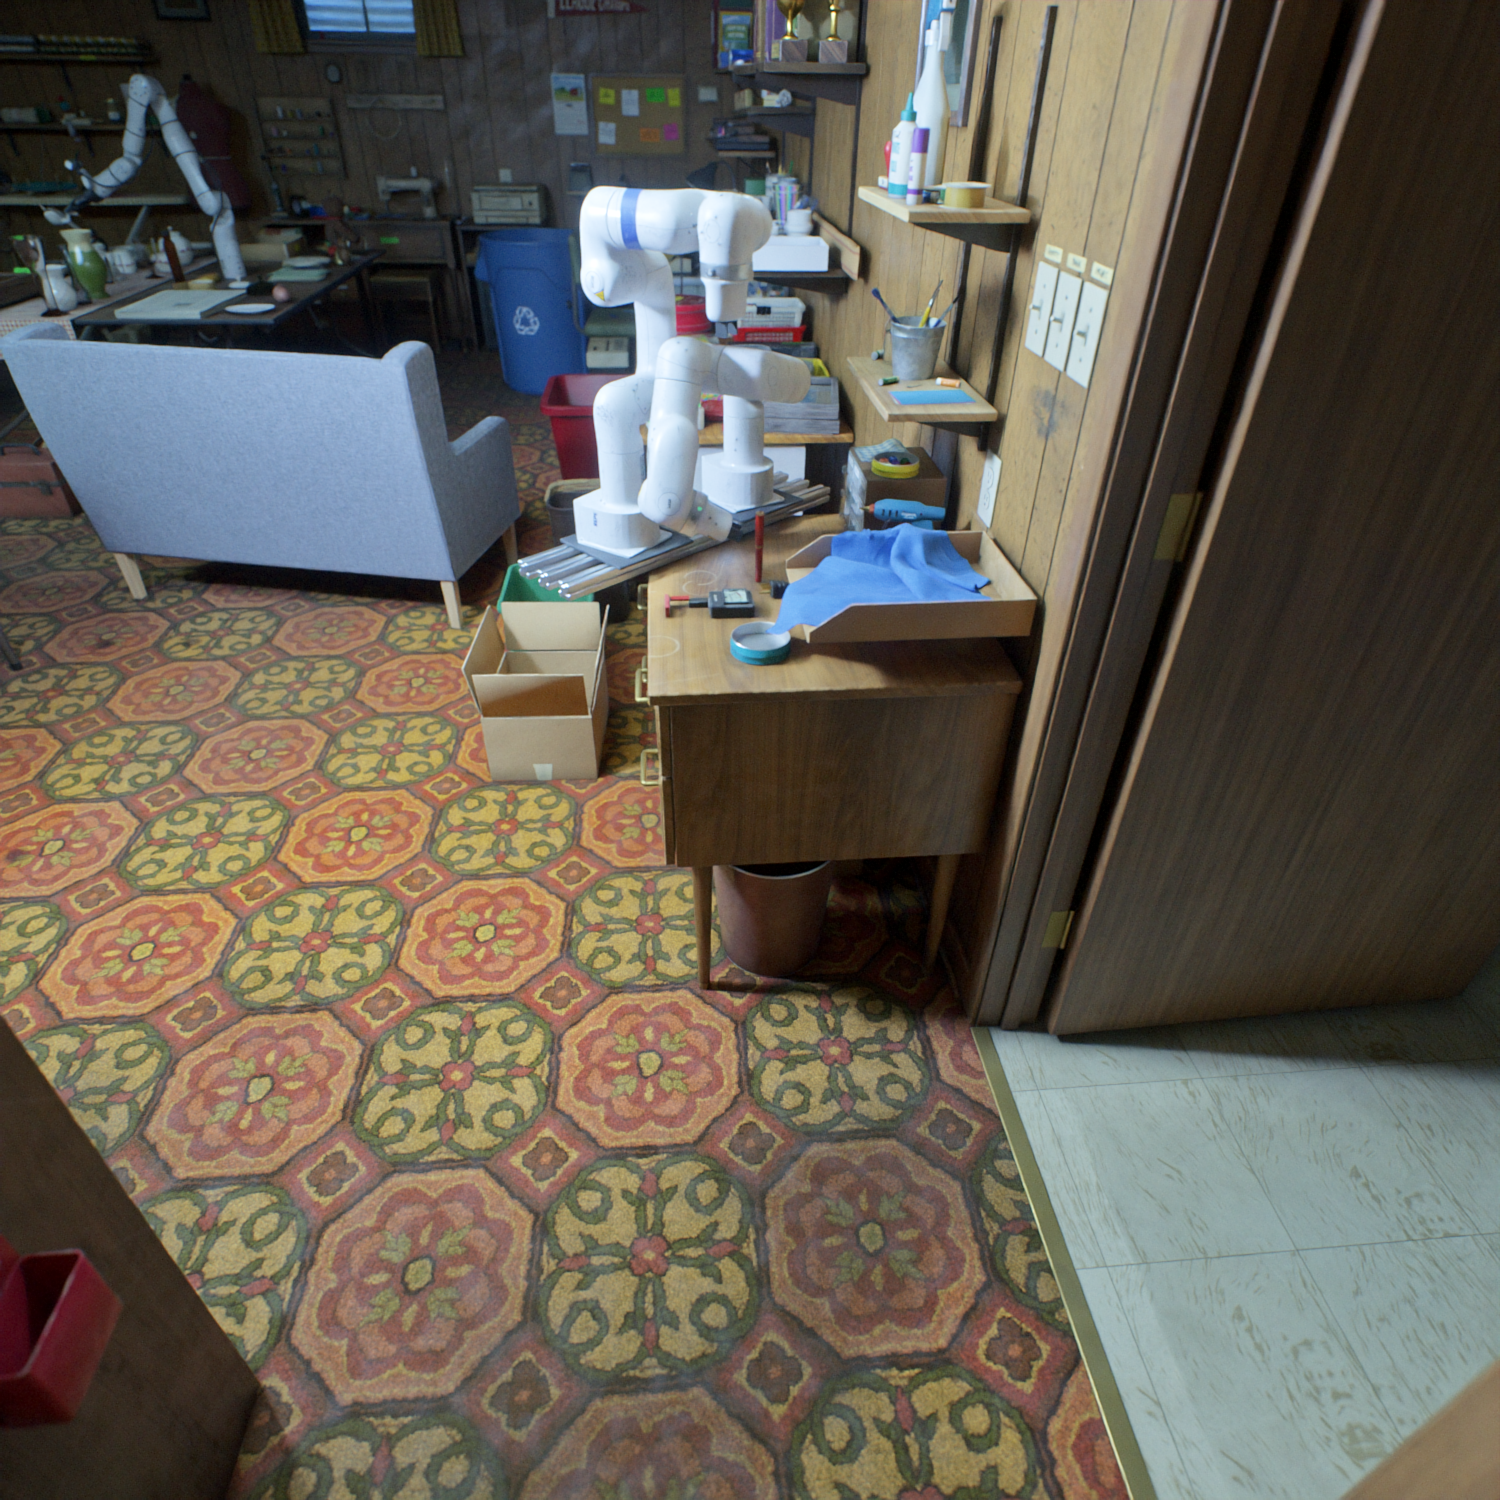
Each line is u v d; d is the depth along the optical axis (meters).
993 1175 1.520
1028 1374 1.285
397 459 2.627
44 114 5.499
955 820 1.578
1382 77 0.889
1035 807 1.449
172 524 2.920
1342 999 1.774
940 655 1.473
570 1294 1.361
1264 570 1.195
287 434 2.630
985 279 1.557
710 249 1.320
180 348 2.537
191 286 3.688
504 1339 1.311
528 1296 1.358
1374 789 1.453
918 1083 1.659
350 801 2.286
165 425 2.674
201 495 2.823
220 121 5.414
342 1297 1.353
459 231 5.689
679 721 1.412
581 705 2.235
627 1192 1.488
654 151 5.936
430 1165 1.520
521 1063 1.681
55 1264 0.830
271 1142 1.549
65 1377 0.790
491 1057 1.691
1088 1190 1.502
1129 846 1.459
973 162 1.593
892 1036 1.741
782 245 2.484
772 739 1.446
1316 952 1.678
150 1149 1.536
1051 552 1.332
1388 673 1.320
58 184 5.717
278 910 1.982
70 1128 0.895
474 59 5.598
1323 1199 1.495
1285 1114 1.619
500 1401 1.249
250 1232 1.428
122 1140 1.548
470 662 2.229
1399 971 1.744
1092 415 1.188
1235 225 0.981
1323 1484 1.188
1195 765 1.377
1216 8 0.885
